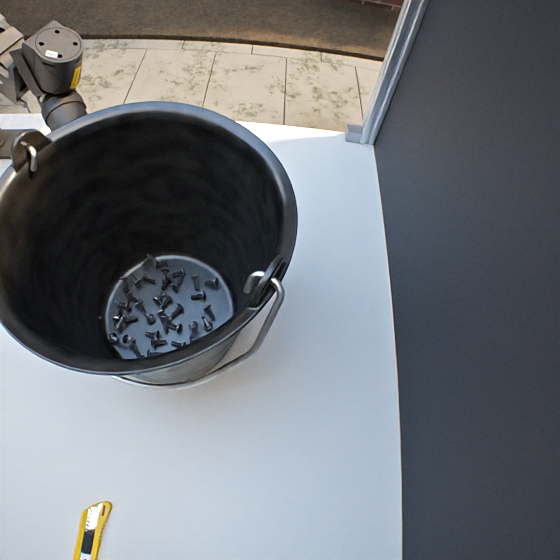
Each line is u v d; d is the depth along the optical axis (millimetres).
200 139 450
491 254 367
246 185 454
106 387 541
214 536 468
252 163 424
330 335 607
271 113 1884
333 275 653
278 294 329
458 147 441
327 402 561
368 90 2048
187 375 492
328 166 758
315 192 726
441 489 407
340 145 788
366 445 538
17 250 380
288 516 488
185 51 2075
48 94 467
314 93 1986
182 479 497
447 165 469
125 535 456
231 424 536
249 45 2144
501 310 344
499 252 353
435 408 453
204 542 463
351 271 660
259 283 313
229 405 548
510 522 283
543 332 282
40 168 397
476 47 392
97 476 486
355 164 768
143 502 478
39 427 504
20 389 523
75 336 445
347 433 544
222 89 1939
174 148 468
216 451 518
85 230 501
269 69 2050
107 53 2031
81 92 1867
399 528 489
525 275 311
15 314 317
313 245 675
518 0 313
